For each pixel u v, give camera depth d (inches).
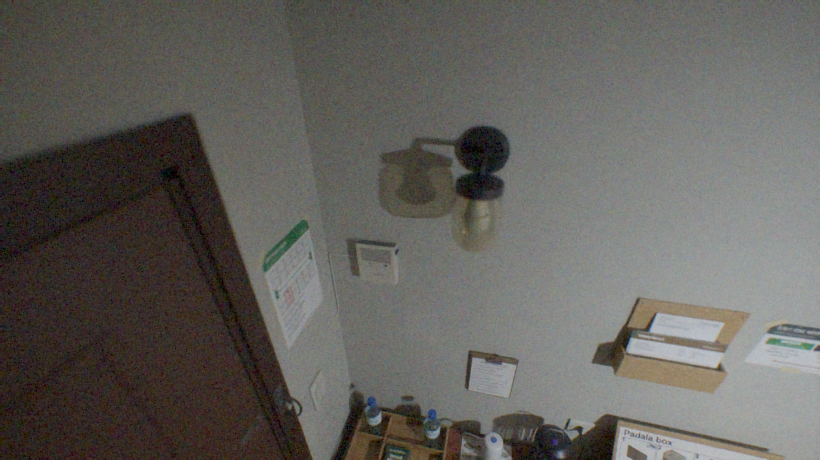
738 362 36.52
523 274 37.32
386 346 49.65
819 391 35.98
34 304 15.24
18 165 13.83
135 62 18.03
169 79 19.92
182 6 20.17
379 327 47.81
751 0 22.04
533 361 43.97
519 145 30.24
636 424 43.68
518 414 50.54
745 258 30.62
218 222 24.23
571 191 31.26
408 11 26.89
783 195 27.33
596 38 24.91
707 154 27.08
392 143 33.06
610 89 26.35
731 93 24.73
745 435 41.72
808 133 24.91
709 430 42.76
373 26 28.06
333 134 34.07
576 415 47.48
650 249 32.31
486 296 40.21
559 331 40.30
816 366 34.52
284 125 31.01
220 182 24.57
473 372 47.32
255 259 29.41
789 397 37.28
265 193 29.62
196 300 23.78
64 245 16.01
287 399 36.55
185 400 23.92
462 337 44.82
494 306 40.71
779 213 28.08
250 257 28.75
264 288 31.13
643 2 23.29
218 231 24.34
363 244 39.10
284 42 29.54
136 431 20.67
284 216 32.80
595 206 31.44
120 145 17.35
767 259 30.22
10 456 15.14
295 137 32.92
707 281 32.61
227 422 28.44
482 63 27.55
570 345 41.02
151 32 18.64
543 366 44.00
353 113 32.42
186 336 23.33
